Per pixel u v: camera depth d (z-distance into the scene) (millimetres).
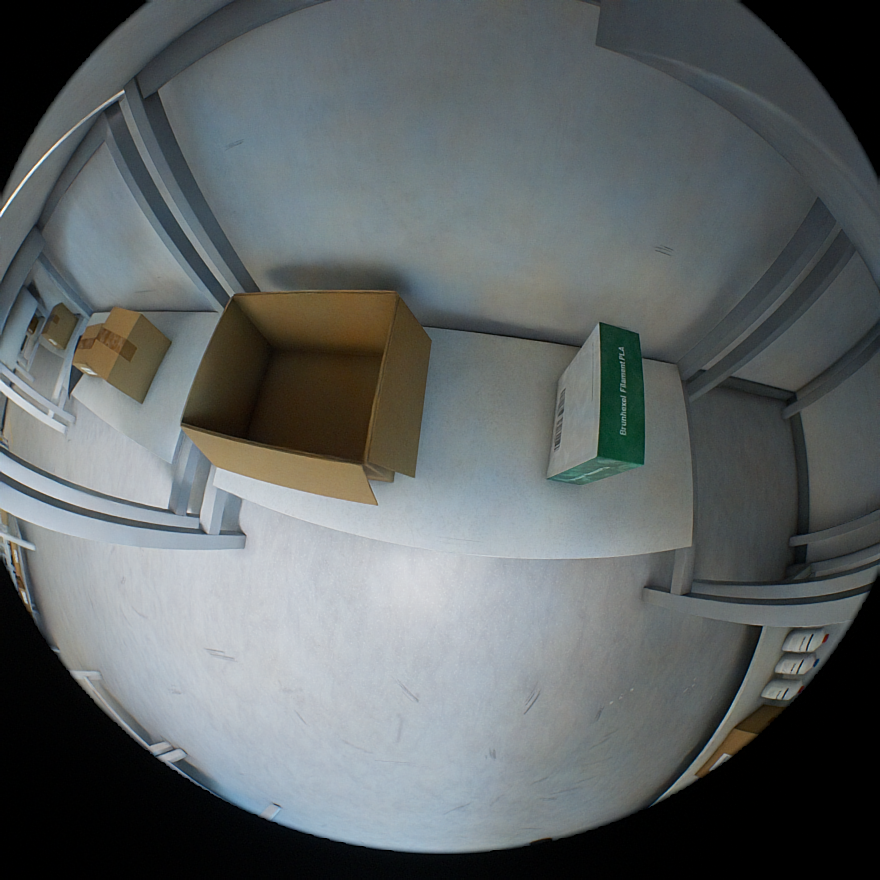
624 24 66
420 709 408
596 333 421
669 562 554
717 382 597
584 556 447
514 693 427
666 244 422
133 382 537
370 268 629
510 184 407
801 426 613
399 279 652
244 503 647
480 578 584
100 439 684
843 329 296
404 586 576
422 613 545
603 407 356
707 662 342
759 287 327
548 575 579
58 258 460
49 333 556
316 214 499
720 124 180
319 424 563
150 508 403
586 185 375
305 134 341
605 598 535
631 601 520
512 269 576
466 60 232
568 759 252
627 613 506
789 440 658
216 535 491
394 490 512
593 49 174
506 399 588
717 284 451
